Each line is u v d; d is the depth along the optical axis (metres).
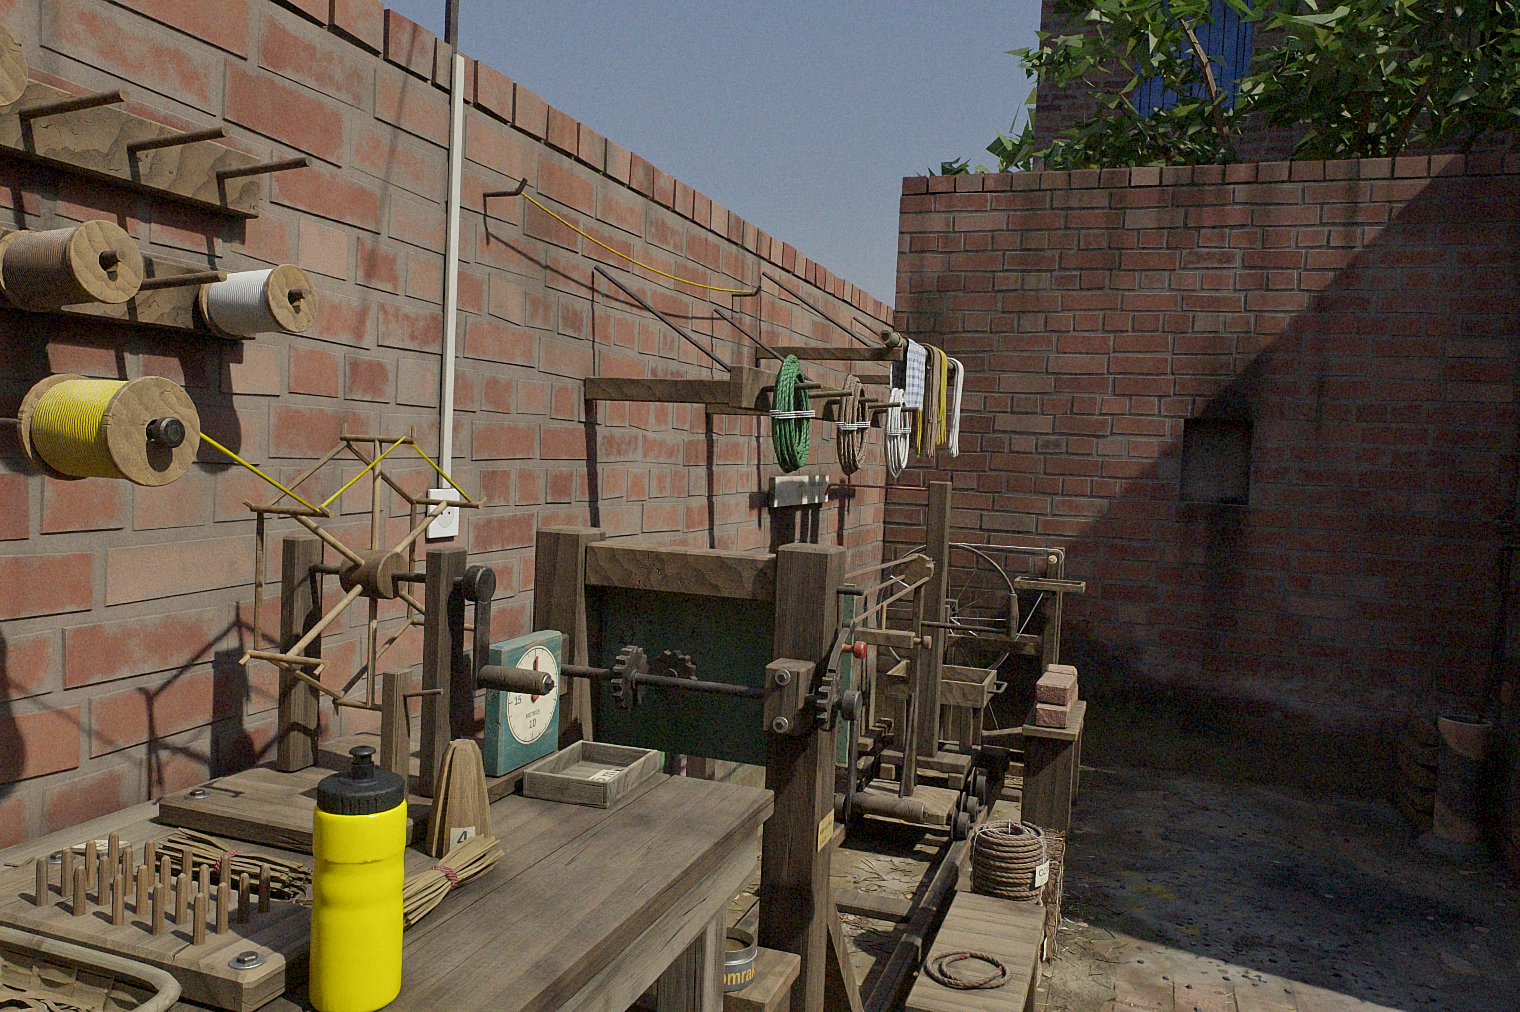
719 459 3.170
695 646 1.856
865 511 4.814
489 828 1.258
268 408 1.557
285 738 1.411
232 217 1.477
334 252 1.660
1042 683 3.828
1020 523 4.943
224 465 1.490
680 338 2.865
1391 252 4.428
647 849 1.289
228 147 1.427
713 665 1.846
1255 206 4.585
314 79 1.601
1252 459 4.621
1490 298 4.319
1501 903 3.420
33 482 1.238
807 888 1.705
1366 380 4.472
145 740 1.394
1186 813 4.176
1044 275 4.878
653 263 2.690
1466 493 4.366
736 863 1.437
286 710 1.409
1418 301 4.400
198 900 0.924
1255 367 4.606
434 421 1.914
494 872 1.200
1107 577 4.826
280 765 1.415
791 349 3.357
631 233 2.573
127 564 1.356
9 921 0.964
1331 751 4.549
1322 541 4.539
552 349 2.268
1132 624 4.799
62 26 1.236
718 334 3.107
